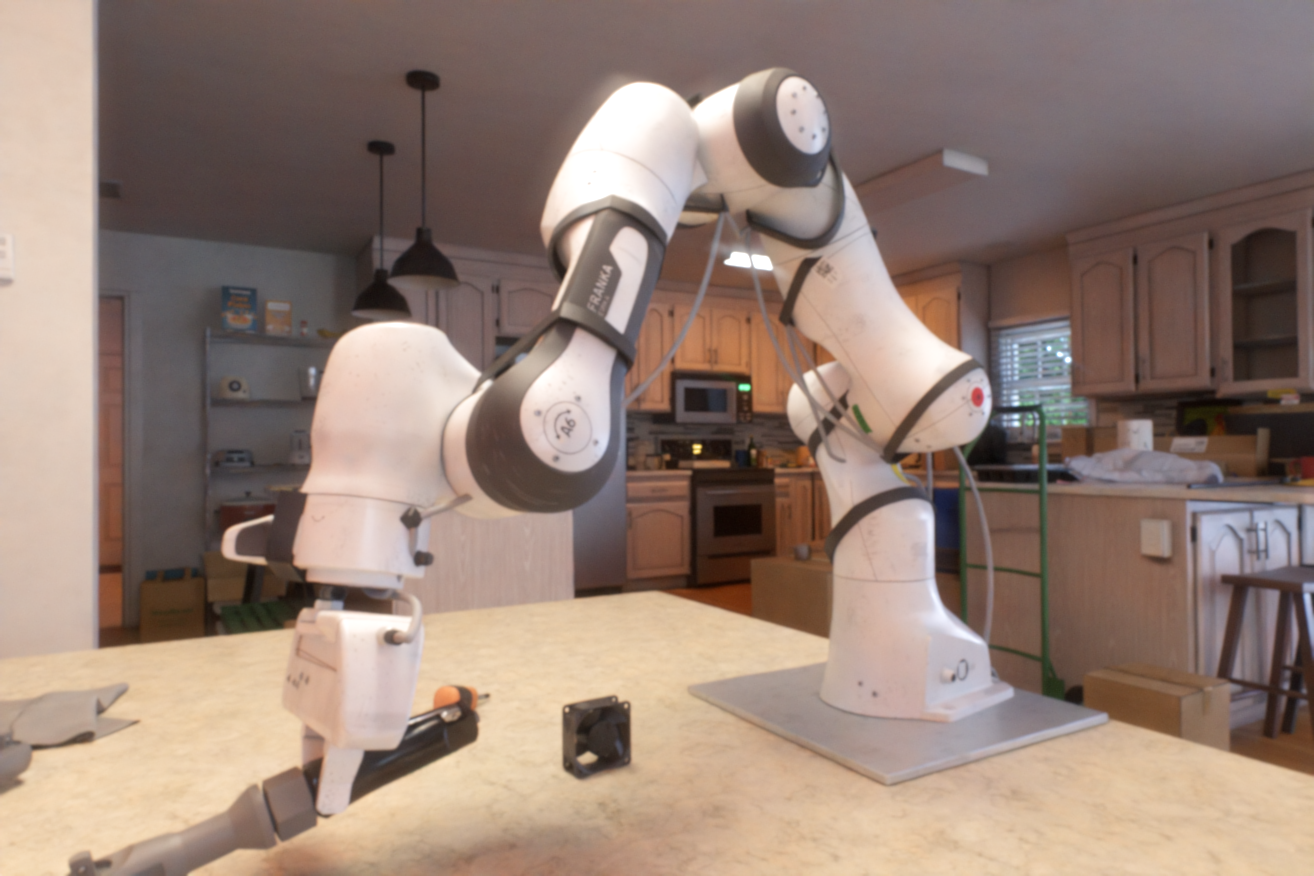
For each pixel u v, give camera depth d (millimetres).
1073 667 3156
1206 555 2814
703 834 621
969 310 6028
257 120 3399
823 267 838
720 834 621
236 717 908
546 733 848
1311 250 4107
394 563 535
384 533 533
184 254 5228
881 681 868
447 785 717
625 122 684
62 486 1765
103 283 4998
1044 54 2885
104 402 7880
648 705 940
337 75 3002
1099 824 633
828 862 577
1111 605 3026
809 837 615
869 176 4150
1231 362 4418
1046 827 628
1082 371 5160
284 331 5250
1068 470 3444
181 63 2901
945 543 4974
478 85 3093
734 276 6482
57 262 1765
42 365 1750
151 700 974
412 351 564
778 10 2584
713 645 1230
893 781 710
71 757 791
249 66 2928
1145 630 2918
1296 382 4157
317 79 3033
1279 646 2913
